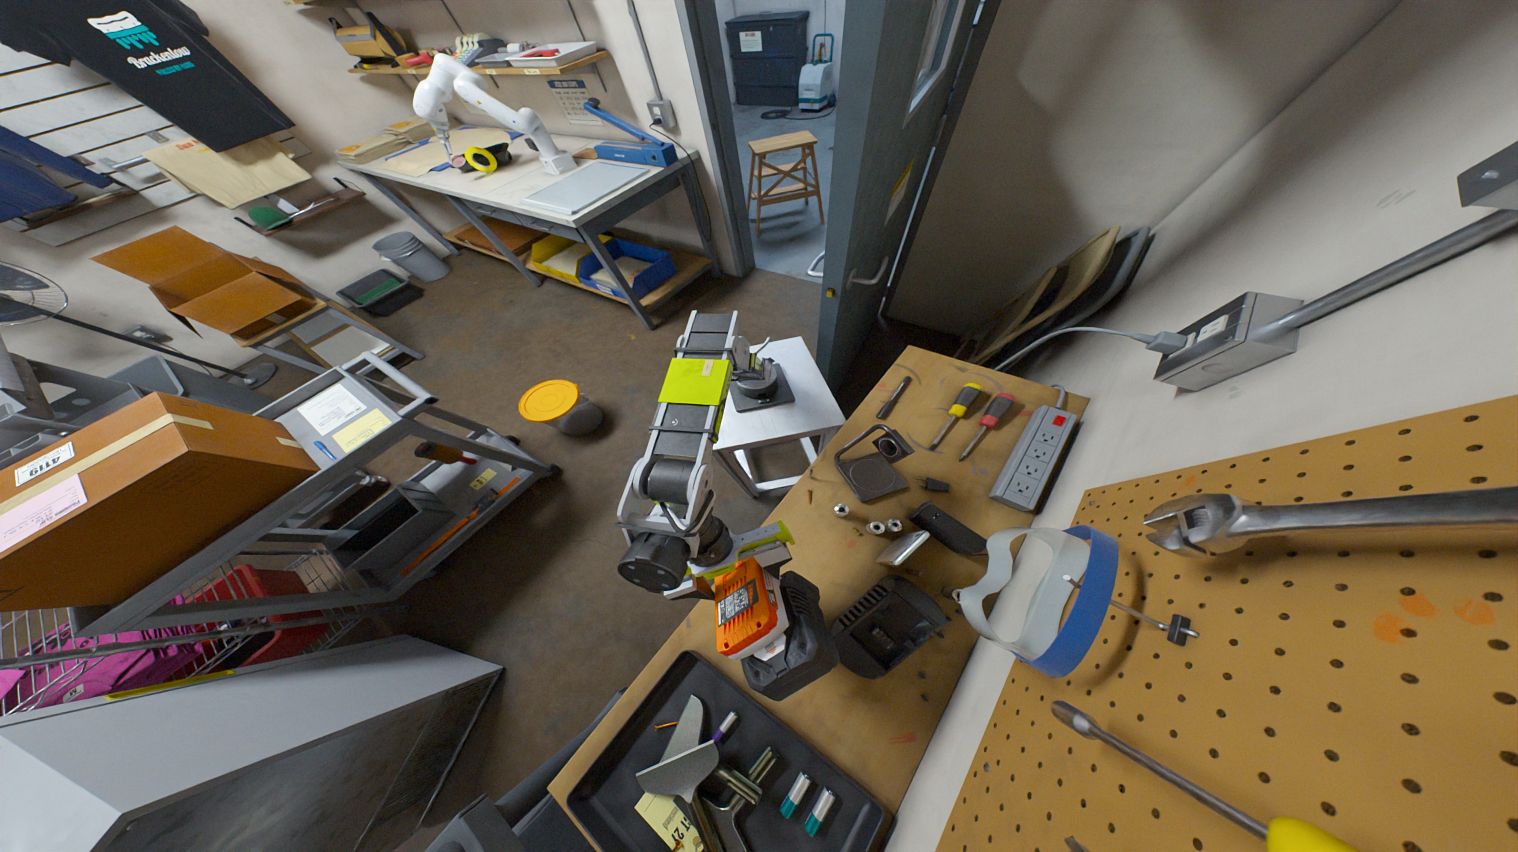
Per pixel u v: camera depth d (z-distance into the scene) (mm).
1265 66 776
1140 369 610
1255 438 337
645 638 1285
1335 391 300
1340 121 565
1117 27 827
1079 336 1047
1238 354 387
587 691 1217
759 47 3870
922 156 1098
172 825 610
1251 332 378
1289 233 493
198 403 956
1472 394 225
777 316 2172
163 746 690
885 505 639
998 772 313
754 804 422
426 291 2873
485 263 3013
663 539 350
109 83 1751
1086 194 1119
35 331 1962
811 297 2232
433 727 1050
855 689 500
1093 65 893
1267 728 190
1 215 1620
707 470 372
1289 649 202
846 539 615
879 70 468
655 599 1354
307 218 2297
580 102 1827
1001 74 987
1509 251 257
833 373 1358
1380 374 278
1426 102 426
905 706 483
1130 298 878
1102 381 711
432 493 1579
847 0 407
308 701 897
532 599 1411
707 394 405
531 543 1545
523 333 2397
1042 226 1257
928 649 515
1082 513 447
